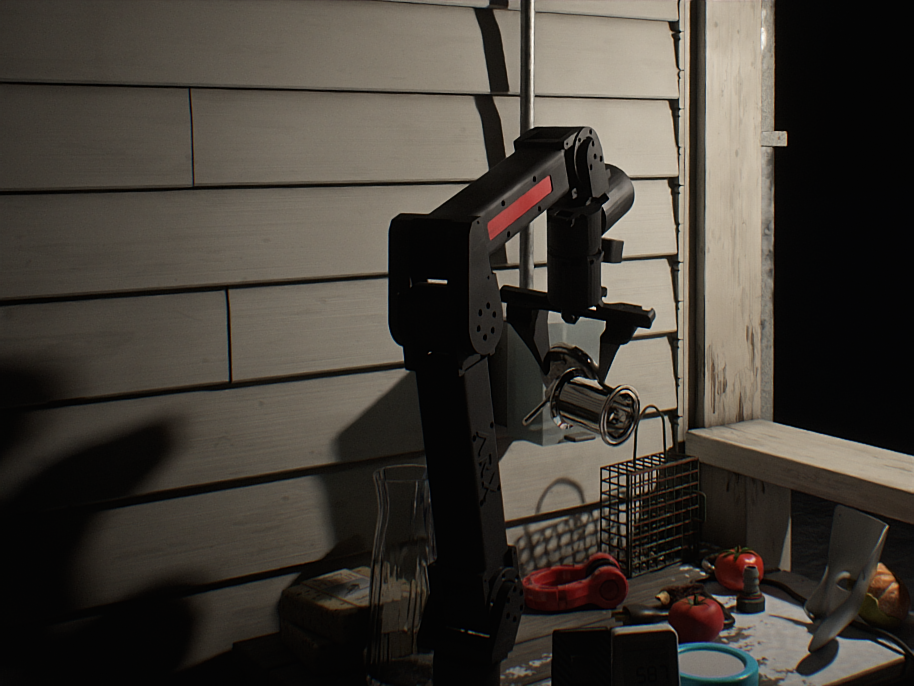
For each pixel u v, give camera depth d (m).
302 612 1.384
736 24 1.874
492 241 1.203
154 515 1.408
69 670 1.350
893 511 1.539
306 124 1.509
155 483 1.399
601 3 1.759
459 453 1.176
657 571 1.671
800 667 1.371
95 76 1.362
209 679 1.433
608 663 1.240
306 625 1.378
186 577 1.421
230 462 1.449
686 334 1.844
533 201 1.269
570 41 1.733
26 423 1.330
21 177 1.319
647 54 1.810
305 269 1.503
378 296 1.566
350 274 1.536
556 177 1.305
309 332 1.508
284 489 1.497
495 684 1.198
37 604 1.330
